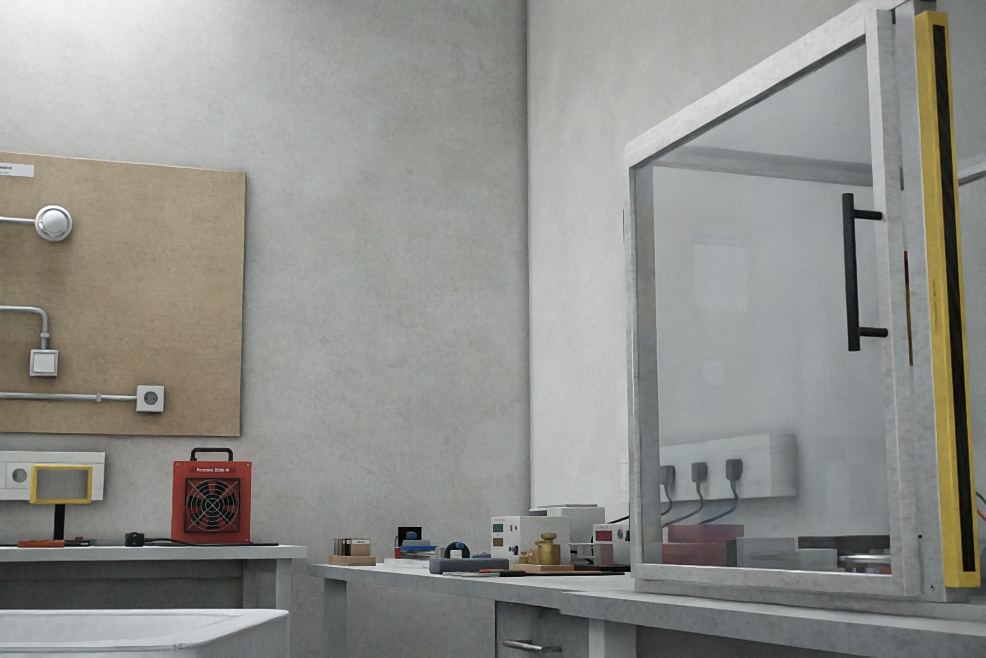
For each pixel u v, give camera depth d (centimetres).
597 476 378.8
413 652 405.2
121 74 399.6
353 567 327.0
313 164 416.0
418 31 434.4
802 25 291.3
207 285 397.7
